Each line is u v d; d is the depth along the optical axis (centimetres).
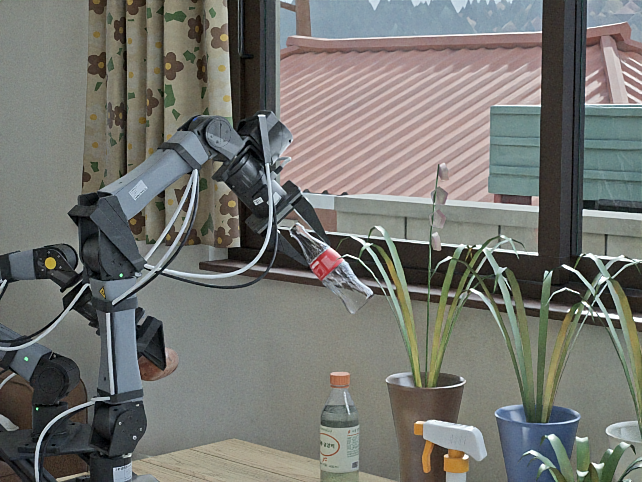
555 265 237.6
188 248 295.8
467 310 243.8
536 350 234.0
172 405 303.5
